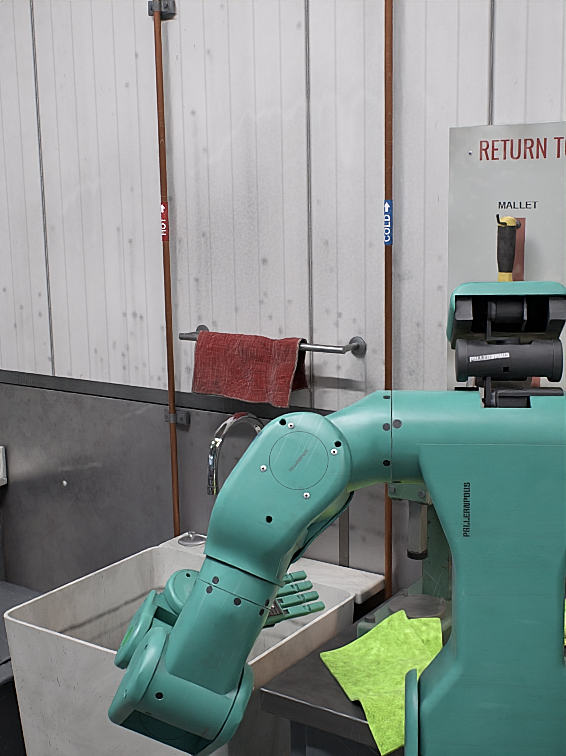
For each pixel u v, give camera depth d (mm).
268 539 1045
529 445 1057
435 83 1985
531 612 1068
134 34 2389
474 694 1080
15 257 2742
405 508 2176
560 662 1069
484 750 1082
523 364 1082
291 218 2223
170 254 2433
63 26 2511
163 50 2348
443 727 1085
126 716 1109
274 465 1059
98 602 2279
